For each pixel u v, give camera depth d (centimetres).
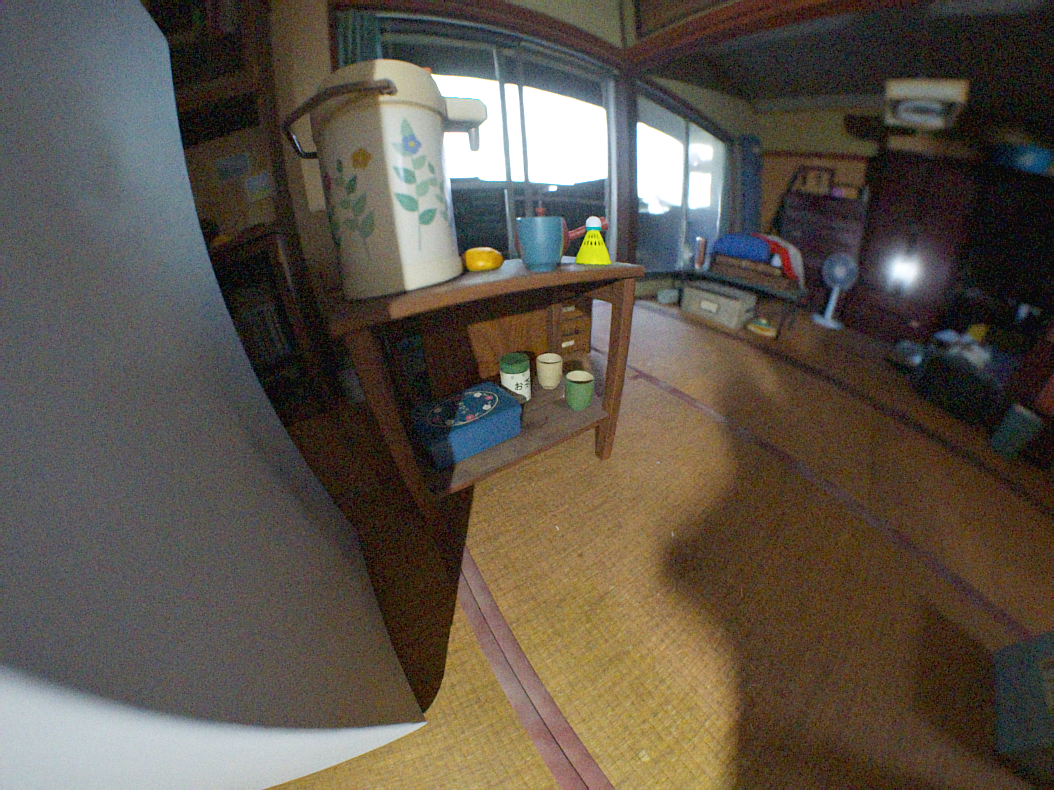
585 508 56.0
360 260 27.6
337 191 23.0
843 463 51.3
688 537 46.6
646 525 50.6
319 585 21.6
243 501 15.9
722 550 42.5
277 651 10.6
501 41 78.7
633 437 73.3
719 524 47.4
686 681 25.6
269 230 54.8
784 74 93.5
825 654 20.4
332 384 96.6
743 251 125.2
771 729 15.6
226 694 5.3
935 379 56.9
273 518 19.6
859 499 40.8
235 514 14.2
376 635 26.9
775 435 66.4
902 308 111.7
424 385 103.9
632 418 80.3
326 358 97.4
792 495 48.3
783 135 161.5
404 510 57.8
